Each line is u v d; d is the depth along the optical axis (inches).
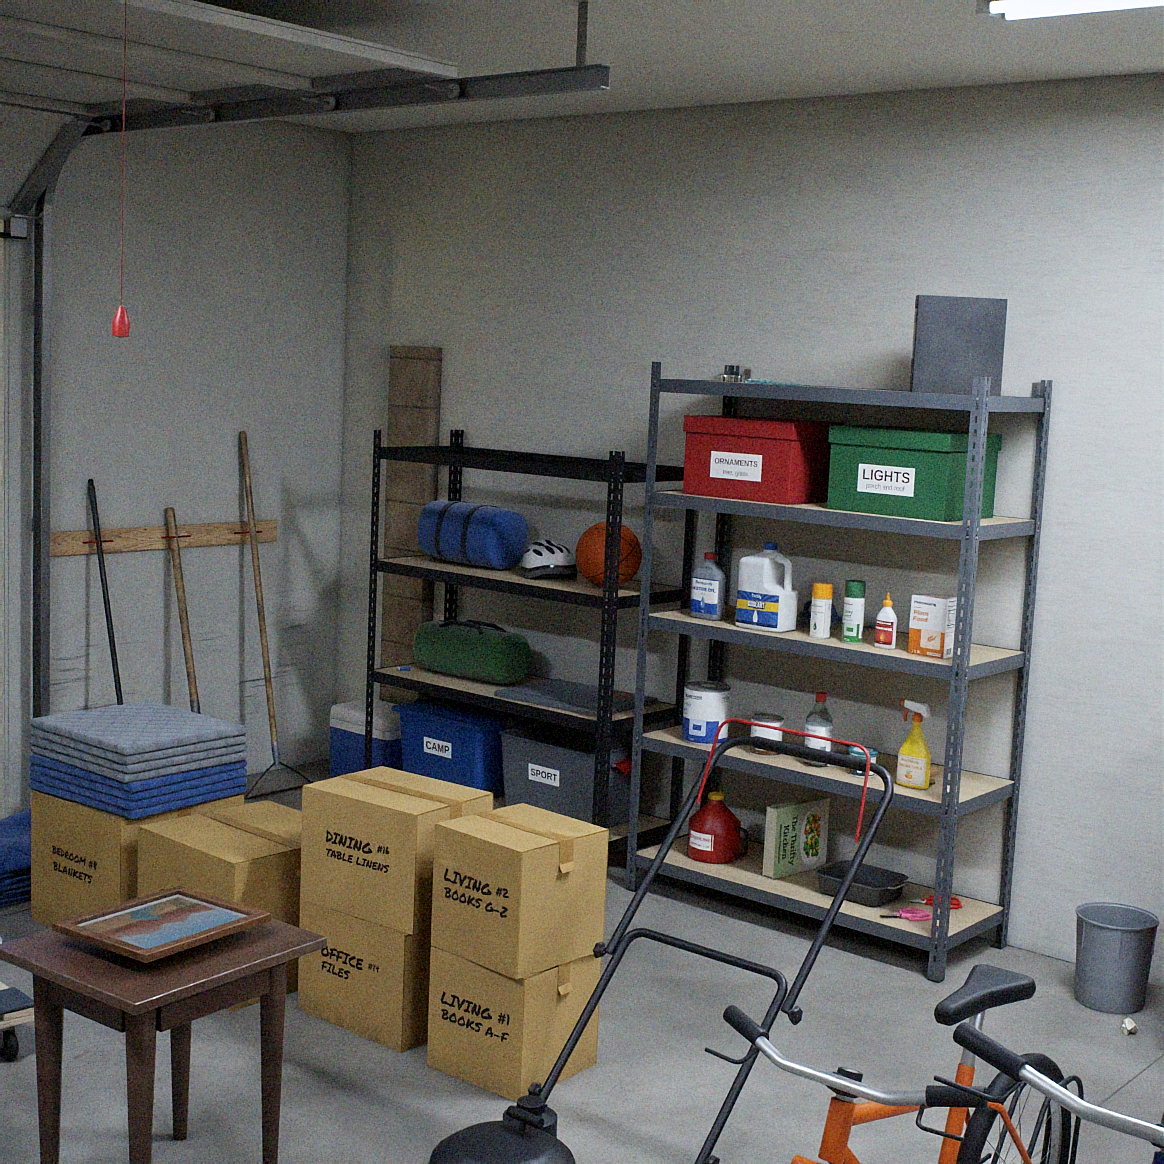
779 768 210.17
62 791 198.49
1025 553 206.77
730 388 210.90
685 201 236.33
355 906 174.01
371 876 172.28
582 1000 167.04
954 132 208.85
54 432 243.16
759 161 227.85
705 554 220.49
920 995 193.29
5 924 202.43
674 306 238.89
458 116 254.82
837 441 204.58
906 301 214.92
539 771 239.55
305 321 277.07
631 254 243.23
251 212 265.83
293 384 276.70
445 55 203.21
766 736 214.97
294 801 264.14
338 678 291.41
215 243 261.18
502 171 258.33
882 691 221.32
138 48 171.09
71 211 240.93
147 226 251.19
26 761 245.99
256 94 195.62
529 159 254.60
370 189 277.61
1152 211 193.39
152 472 257.22
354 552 286.42
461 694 245.21
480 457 239.35
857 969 200.91
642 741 224.18
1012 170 204.23
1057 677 205.18
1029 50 182.91
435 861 165.57
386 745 266.25
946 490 195.38
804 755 150.27
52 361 241.50
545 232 253.56
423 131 268.73
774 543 213.87
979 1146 121.67
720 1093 164.71
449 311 267.79
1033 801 208.39
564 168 250.25
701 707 219.98
